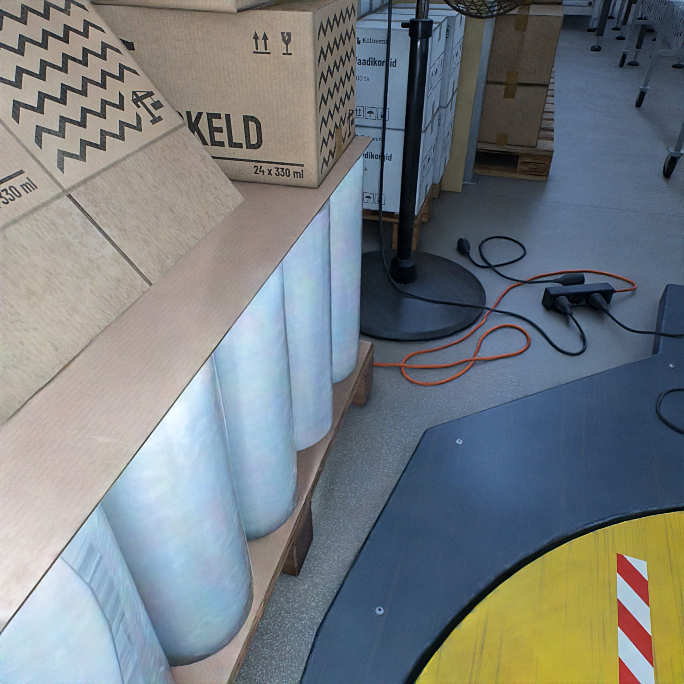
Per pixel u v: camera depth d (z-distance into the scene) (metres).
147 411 0.497
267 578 0.906
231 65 0.809
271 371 0.772
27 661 0.406
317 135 0.841
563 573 0.985
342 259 1.089
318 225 0.858
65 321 0.558
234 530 0.728
